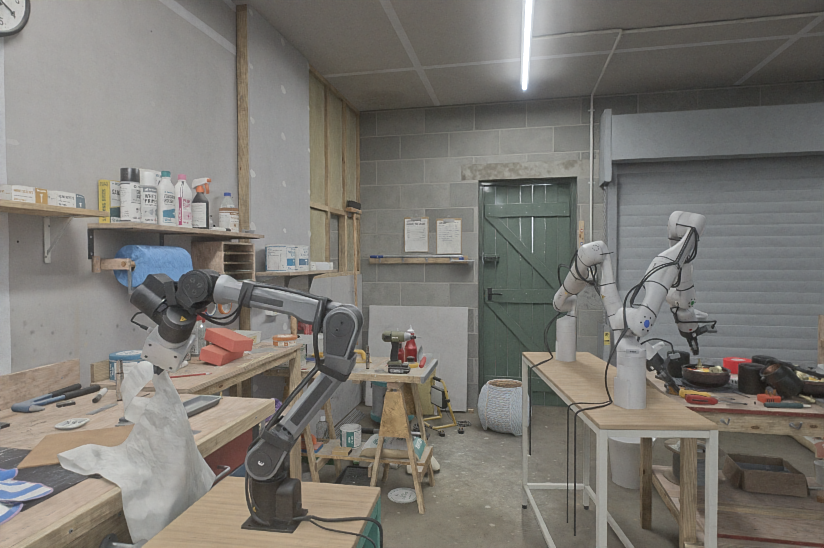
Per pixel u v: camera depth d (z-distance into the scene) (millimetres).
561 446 3567
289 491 906
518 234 4545
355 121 4581
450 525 2514
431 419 4159
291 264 2793
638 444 2863
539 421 4117
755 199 3953
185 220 2081
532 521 2550
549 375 2139
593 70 3673
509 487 2930
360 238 4680
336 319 877
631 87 4041
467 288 4481
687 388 2010
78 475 1016
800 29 3025
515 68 3629
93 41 1800
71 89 1711
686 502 1862
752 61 3514
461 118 4454
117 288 1911
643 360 1656
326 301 922
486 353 4633
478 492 2868
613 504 2723
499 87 4031
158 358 968
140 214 1816
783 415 1760
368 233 4665
